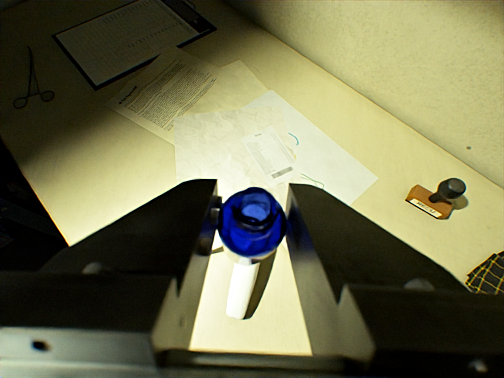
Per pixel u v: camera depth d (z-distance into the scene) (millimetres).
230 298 322
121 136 461
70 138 458
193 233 72
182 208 86
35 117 477
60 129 466
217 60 547
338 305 51
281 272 363
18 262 796
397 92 453
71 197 409
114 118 478
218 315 339
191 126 467
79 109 486
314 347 64
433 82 400
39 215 582
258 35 583
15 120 474
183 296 56
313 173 431
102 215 397
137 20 595
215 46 566
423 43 377
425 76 403
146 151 448
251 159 440
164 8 616
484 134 393
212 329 332
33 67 530
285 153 445
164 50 552
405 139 463
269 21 567
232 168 432
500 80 339
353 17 428
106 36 570
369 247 71
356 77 495
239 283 321
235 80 521
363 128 473
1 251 810
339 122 479
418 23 366
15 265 792
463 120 402
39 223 598
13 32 580
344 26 449
